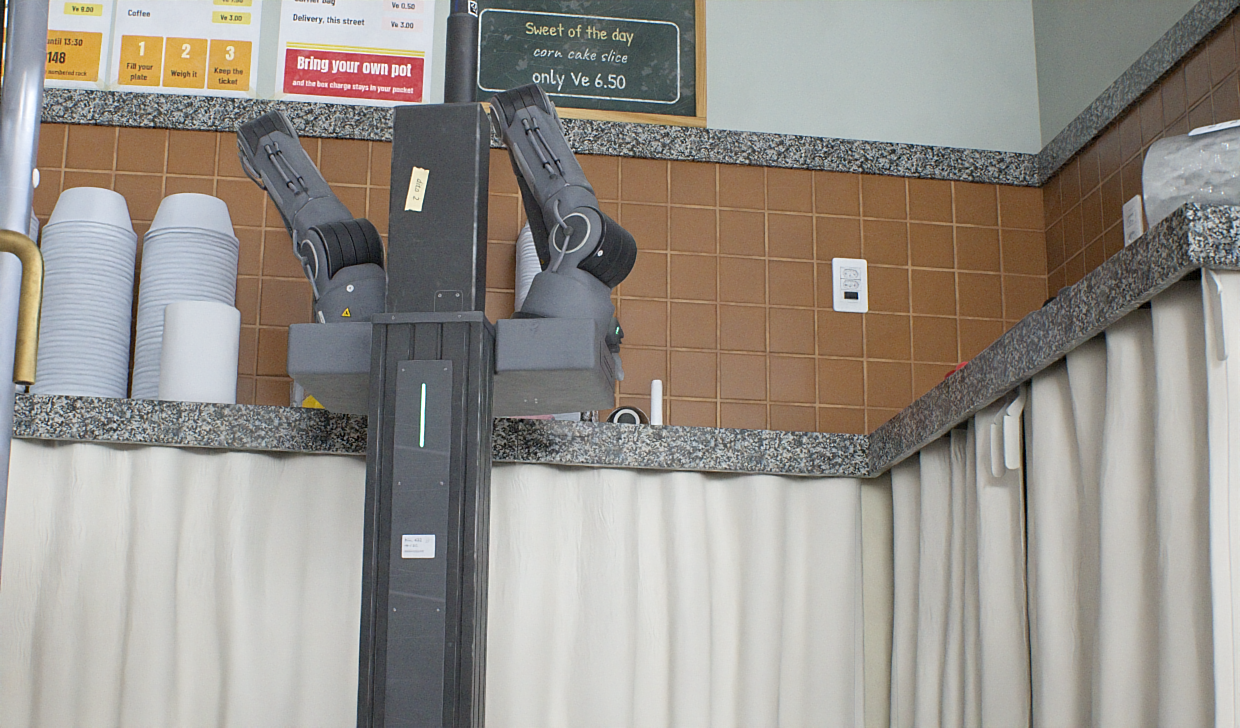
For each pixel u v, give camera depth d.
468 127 2.962
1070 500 2.741
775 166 4.268
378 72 4.215
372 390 2.868
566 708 3.415
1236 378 2.262
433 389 2.852
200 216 3.897
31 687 3.298
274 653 3.334
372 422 2.856
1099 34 4.069
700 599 3.447
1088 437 2.667
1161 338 2.407
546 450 3.443
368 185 4.147
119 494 3.403
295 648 3.353
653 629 3.472
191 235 3.869
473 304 2.894
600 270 3.127
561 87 4.253
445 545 2.793
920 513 3.410
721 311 4.183
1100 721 2.465
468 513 2.802
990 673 2.918
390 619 2.779
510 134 3.319
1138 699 2.449
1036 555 2.750
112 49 4.152
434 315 2.879
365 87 4.203
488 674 3.409
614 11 4.313
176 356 3.529
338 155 4.154
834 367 4.186
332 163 4.148
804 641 3.493
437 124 2.971
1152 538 2.476
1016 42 4.440
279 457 3.463
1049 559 2.720
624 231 3.161
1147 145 3.797
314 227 3.192
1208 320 2.286
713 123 4.290
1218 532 2.236
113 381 3.803
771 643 3.443
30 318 1.441
